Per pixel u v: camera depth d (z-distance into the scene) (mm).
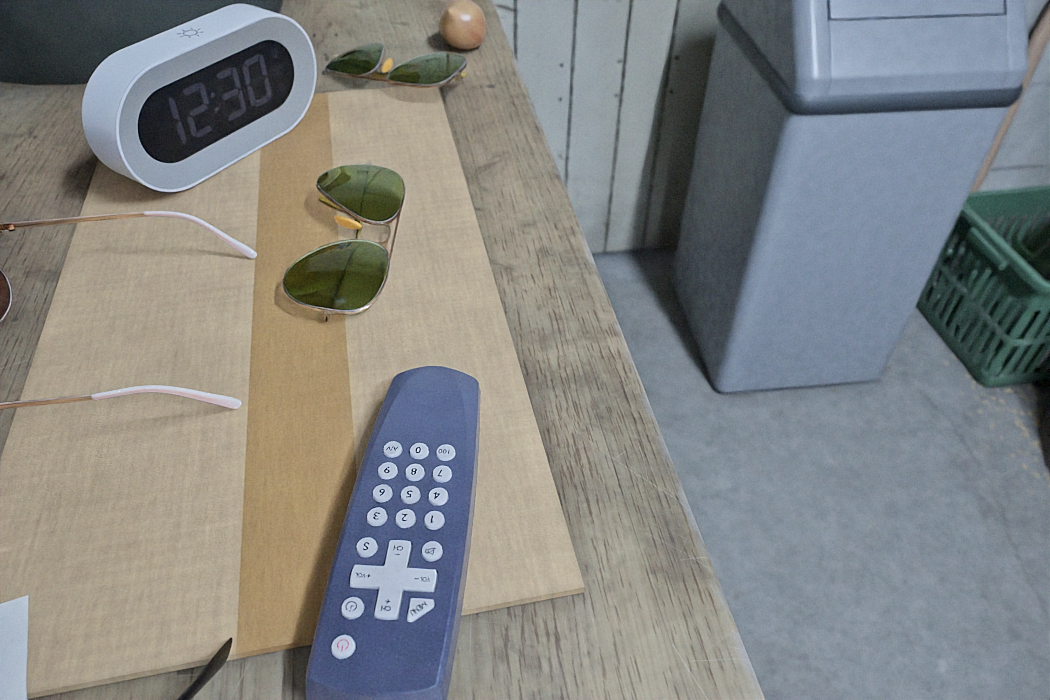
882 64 1097
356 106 583
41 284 440
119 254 451
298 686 283
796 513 1355
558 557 316
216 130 506
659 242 1862
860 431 1490
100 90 444
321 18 712
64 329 406
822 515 1353
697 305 1607
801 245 1296
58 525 322
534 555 316
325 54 656
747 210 1311
